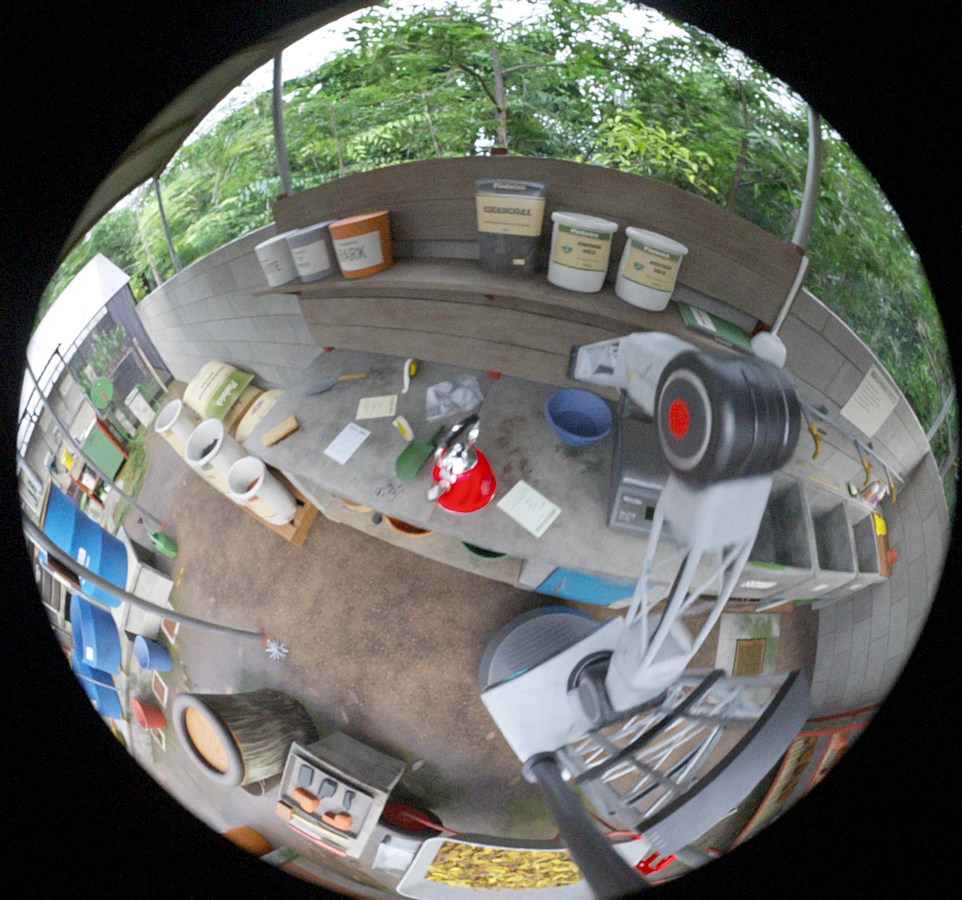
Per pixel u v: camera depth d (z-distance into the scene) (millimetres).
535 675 481
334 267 721
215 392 1433
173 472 1720
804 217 260
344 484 840
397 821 428
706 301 635
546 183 451
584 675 398
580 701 412
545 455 909
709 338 520
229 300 1167
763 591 719
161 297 1248
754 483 172
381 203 629
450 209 620
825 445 720
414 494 826
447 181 551
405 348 1093
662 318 550
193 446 1175
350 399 1062
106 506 1313
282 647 1094
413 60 804
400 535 1354
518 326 881
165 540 1192
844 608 684
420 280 630
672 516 235
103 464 1290
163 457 1819
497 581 1412
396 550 1500
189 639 932
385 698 1014
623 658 300
